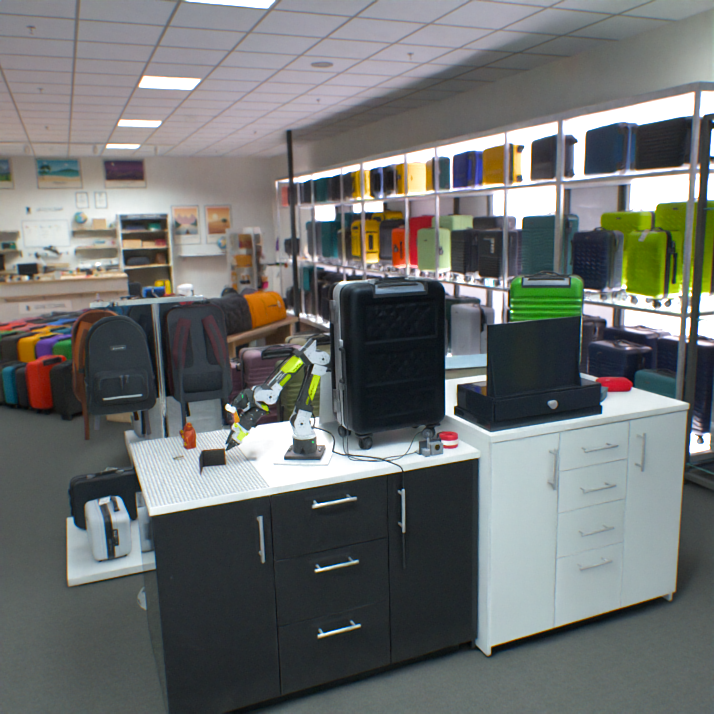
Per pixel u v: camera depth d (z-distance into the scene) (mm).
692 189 4370
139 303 3165
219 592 2419
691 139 4336
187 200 14908
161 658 2517
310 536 2518
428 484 2676
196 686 2445
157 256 14587
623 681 2732
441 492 2705
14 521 4381
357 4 4606
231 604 2444
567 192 6430
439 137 8576
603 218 5597
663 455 3036
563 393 2807
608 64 5880
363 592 2645
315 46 5688
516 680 2755
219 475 2551
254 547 2441
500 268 6490
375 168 8755
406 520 2665
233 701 2510
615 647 2947
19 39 5232
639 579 3108
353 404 2711
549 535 2862
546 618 2933
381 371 2721
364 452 2762
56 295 12171
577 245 5463
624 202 5779
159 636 2500
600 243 5223
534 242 5955
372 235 9531
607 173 5105
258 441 2937
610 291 5293
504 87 7253
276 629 2528
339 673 2664
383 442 2879
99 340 2939
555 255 5651
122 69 6332
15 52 5615
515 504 2767
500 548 2775
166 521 2304
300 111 9046
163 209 14751
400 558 2683
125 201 14437
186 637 2399
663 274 4742
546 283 3381
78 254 14262
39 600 3444
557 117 5466
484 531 2787
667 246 4705
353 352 2668
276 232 15565
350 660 2674
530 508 2799
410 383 2776
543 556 2868
